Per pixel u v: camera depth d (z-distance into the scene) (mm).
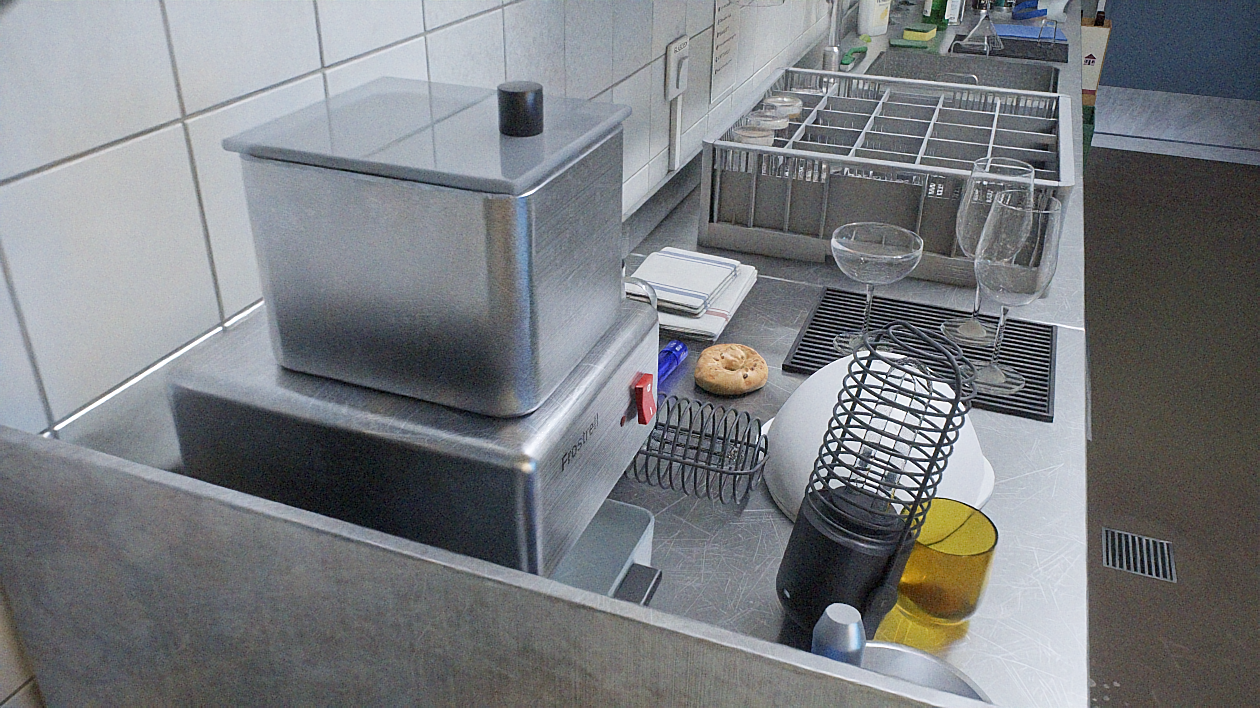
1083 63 4093
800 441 963
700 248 1517
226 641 522
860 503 777
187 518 488
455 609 446
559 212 520
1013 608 850
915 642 815
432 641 461
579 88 1257
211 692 549
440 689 475
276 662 514
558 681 442
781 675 393
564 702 446
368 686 494
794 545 783
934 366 1196
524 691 453
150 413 689
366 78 846
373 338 543
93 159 608
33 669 612
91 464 500
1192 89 4959
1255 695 1943
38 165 574
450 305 514
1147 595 2185
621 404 625
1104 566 2266
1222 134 4996
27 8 550
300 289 547
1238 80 4872
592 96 1300
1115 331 3275
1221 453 2668
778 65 2240
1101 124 5175
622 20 1348
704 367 1149
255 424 570
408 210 498
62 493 518
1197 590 2201
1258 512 2447
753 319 1314
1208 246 3917
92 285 625
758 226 1492
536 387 536
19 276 576
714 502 972
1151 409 2856
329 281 537
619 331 631
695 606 847
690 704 418
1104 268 3717
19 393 590
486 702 466
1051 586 875
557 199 515
